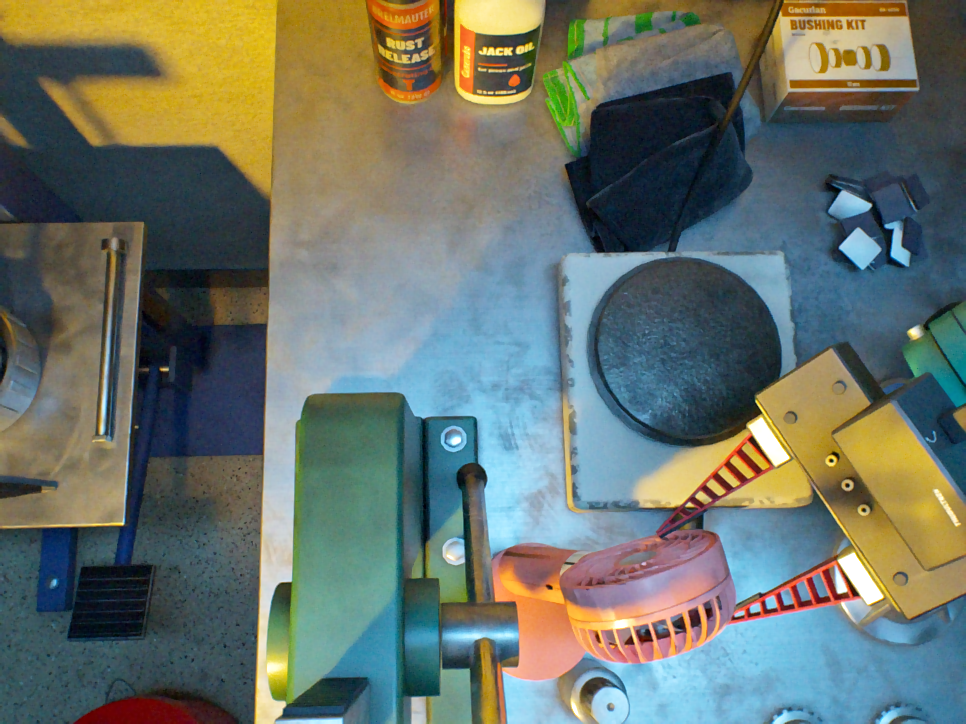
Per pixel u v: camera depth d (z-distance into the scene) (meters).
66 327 0.952
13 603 1.590
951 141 0.861
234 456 1.663
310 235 0.816
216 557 1.621
